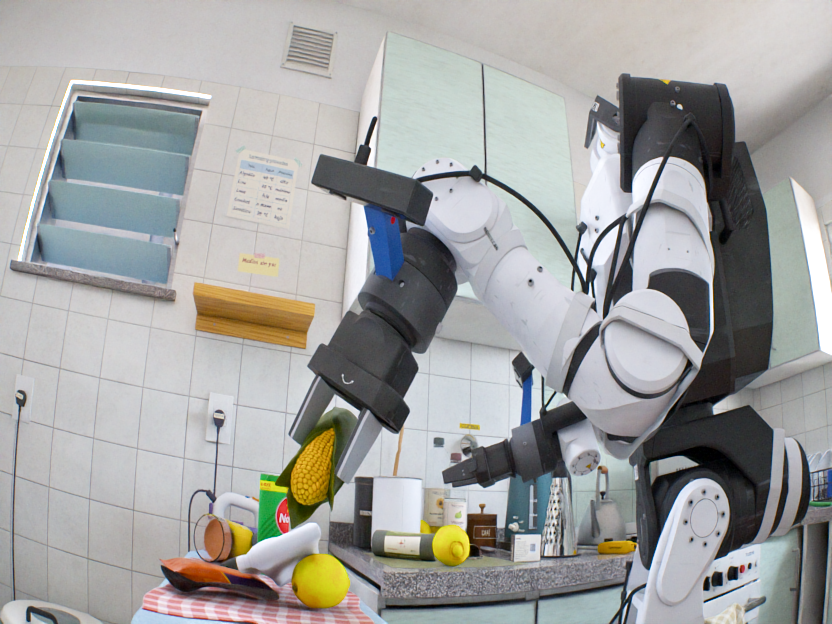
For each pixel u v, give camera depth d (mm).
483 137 1494
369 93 1600
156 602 540
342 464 469
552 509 1177
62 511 1133
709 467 589
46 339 1218
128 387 1294
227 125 1573
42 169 1310
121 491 1221
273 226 1556
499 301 489
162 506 1258
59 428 1184
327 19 1807
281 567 722
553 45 1974
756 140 2225
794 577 1314
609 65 2021
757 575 1199
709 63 1856
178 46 1569
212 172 1522
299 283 1546
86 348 1266
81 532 1144
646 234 454
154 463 1277
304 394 1478
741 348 567
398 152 1378
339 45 1796
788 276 1790
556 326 444
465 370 1673
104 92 1483
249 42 1670
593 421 444
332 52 1767
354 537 1306
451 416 1621
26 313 1204
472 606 922
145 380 1317
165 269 1498
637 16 1738
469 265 494
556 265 1481
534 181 1525
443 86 1489
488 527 1428
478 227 484
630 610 639
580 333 434
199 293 1275
